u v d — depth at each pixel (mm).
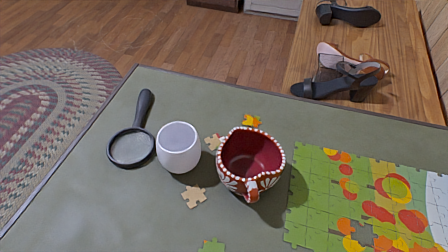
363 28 1192
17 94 1637
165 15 2200
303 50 1100
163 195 469
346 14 1177
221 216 447
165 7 2273
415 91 956
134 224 440
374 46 1114
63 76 1737
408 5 1303
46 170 1326
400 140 544
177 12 2229
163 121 571
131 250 416
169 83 643
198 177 490
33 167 1336
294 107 597
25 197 1243
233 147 500
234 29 2084
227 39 2005
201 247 419
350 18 1176
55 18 2150
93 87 1679
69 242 424
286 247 420
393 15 1253
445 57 1098
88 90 1662
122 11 2227
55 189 477
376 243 423
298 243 421
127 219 445
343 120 575
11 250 419
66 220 444
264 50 1924
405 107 910
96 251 416
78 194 471
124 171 498
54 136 1450
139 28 2082
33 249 419
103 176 492
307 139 544
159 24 2119
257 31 2068
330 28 1194
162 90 629
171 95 619
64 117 1530
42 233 432
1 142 1426
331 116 581
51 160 1360
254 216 448
